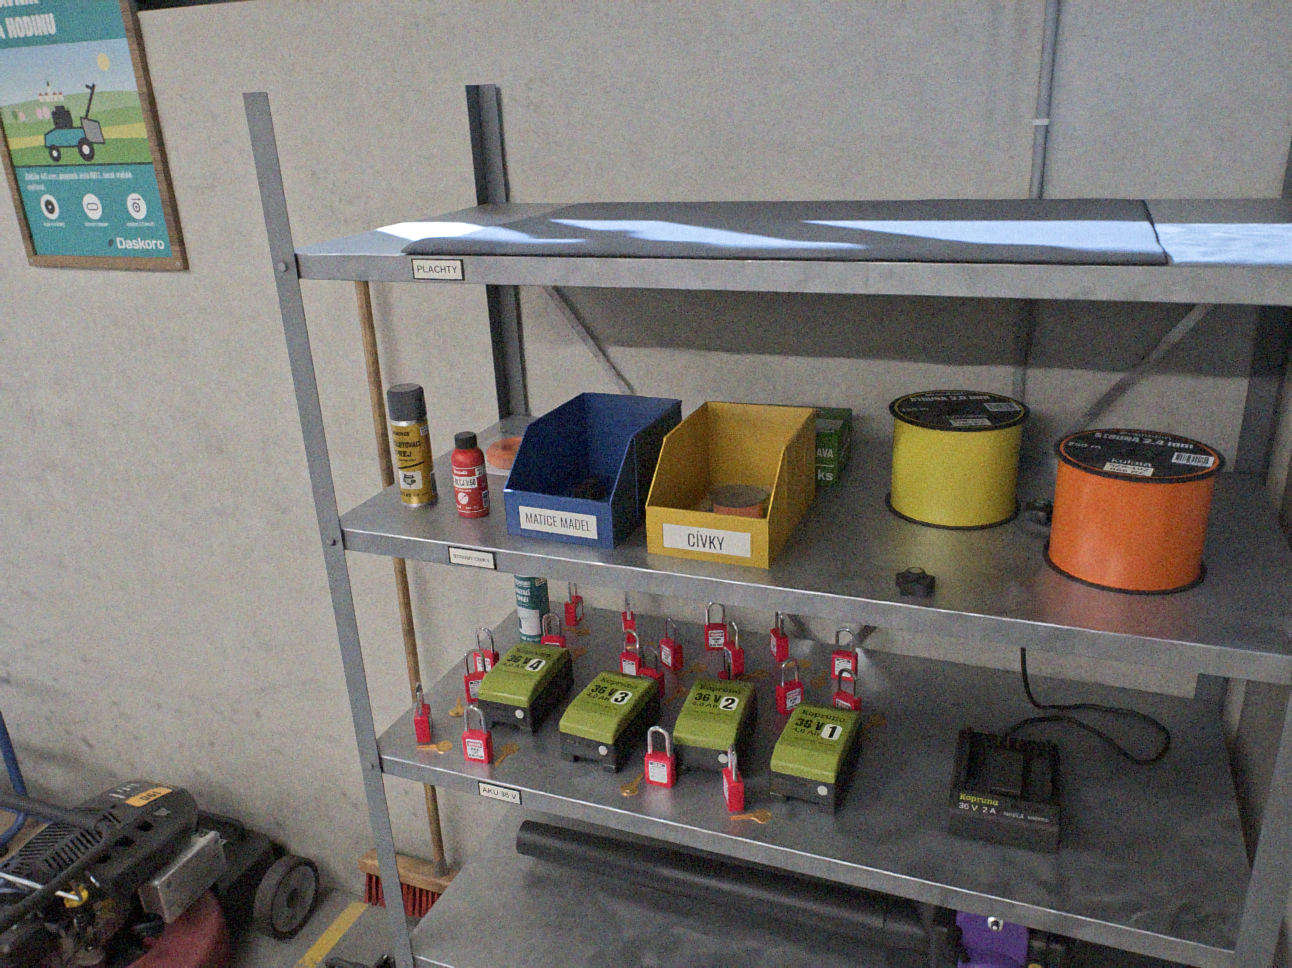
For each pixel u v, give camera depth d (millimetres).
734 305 1599
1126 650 1022
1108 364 1425
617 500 1253
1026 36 1322
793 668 1663
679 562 1218
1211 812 1299
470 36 1605
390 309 1846
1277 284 862
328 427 2000
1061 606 1075
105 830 1945
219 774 2530
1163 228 1085
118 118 1914
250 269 1934
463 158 1685
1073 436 1176
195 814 2297
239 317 1986
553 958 1616
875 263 980
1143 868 1215
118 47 1856
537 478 1367
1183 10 1250
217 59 1796
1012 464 1261
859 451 1547
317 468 1337
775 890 1618
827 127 1453
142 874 2121
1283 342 1325
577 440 1461
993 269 942
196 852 2218
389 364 1890
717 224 1272
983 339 1476
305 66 1735
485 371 1816
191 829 2261
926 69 1379
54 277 2136
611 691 1487
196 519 2235
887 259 970
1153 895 1175
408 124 1701
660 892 1737
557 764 1456
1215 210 1193
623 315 1677
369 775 1514
